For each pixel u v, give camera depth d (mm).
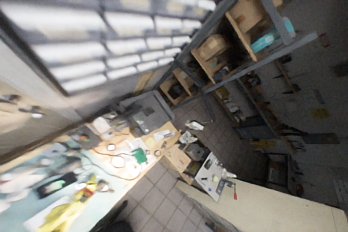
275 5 563
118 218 1268
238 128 3021
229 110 2992
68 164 515
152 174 1609
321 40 1684
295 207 804
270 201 913
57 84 248
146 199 1477
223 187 1252
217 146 2579
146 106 828
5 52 254
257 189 1043
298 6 1624
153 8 233
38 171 561
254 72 2374
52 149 548
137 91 1207
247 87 2282
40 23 138
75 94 328
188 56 1176
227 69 1015
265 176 3350
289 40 567
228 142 2864
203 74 1490
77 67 249
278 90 2398
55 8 141
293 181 2511
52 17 142
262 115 2374
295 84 2065
